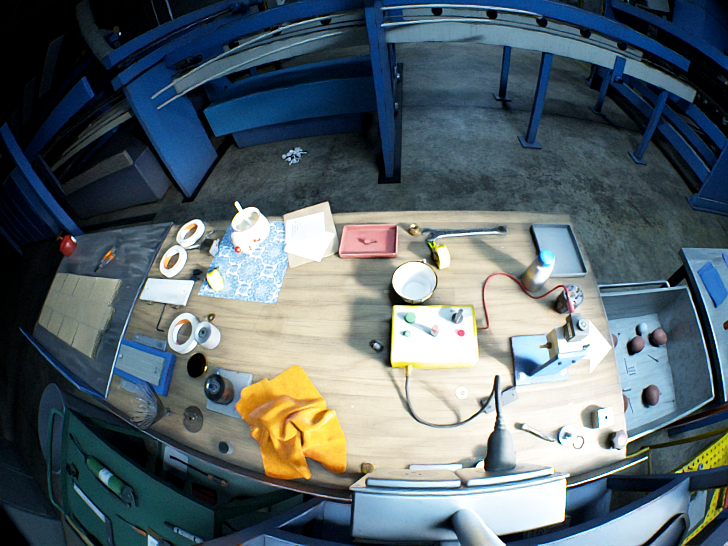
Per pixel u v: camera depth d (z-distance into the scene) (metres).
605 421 0.407
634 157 2.261
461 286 0.669
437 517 0.165
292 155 2.588
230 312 0.684
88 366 0.607
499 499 0.167
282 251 0.784
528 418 0.474
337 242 0.777
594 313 0.579
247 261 0.776
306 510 0.494
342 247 0.763
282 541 0.297
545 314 0.599
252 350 0.619
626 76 3.049
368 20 1.244
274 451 0.478
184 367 0.597
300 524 0.440
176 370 0.592
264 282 0.728
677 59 1.155
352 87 2.291
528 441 0.446
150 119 1.755
